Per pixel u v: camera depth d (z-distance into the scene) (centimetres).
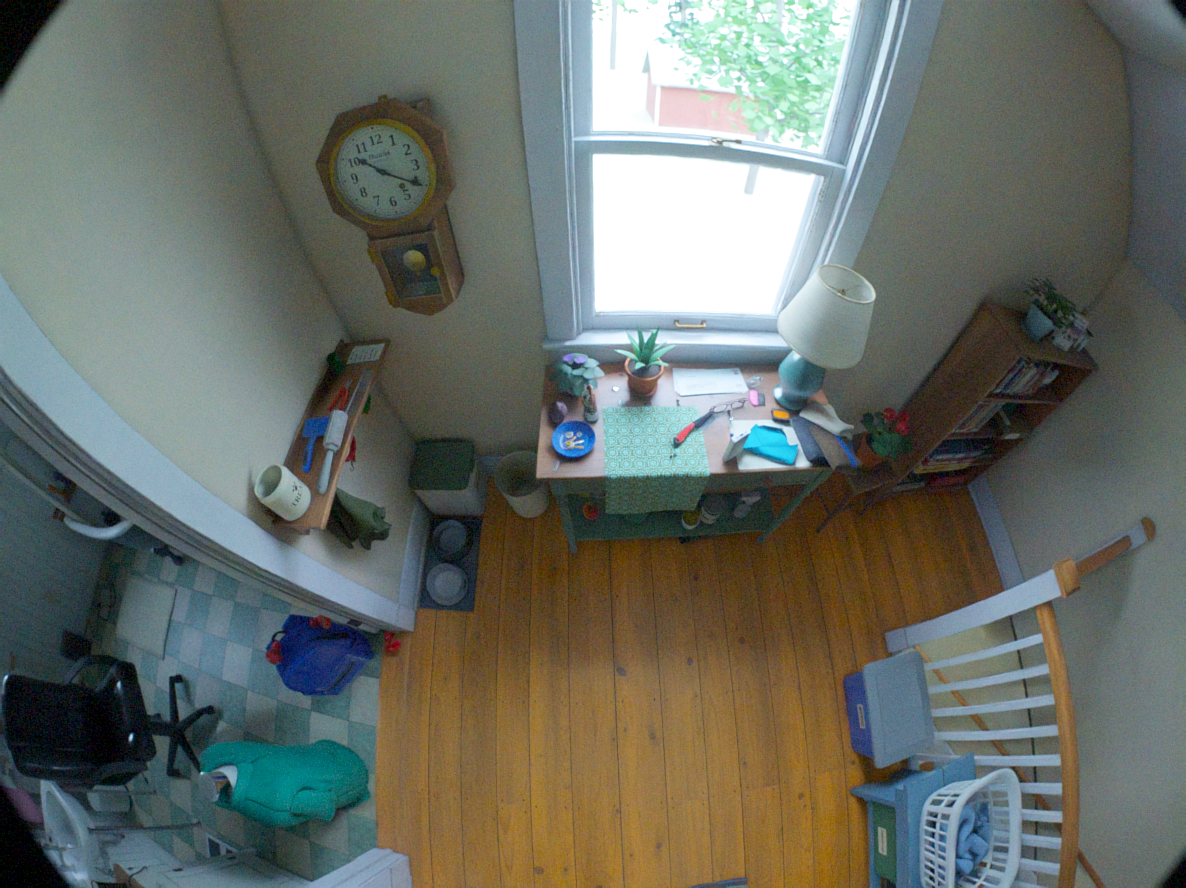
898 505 196.0
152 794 67.7
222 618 144.2
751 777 124.6
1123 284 81.3
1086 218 71.2
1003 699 142.3
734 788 122.3
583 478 114.4
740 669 152.1
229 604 149.5
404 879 86.5
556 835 110.7
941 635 119.5
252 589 156.7
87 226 23.1
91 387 30.8
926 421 153.2
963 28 40.9
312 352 102.3
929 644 222.7
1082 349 104.1
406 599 155.6
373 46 51.7
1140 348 78.1
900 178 81.3
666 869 102.0
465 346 132.8
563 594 170.8
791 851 102.6
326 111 61.3
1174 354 59.4
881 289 114.7
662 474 114.7
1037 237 85.1
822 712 138.5
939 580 169.6
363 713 132.3
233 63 41.1
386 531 129.6
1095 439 109.0
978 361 119.0
